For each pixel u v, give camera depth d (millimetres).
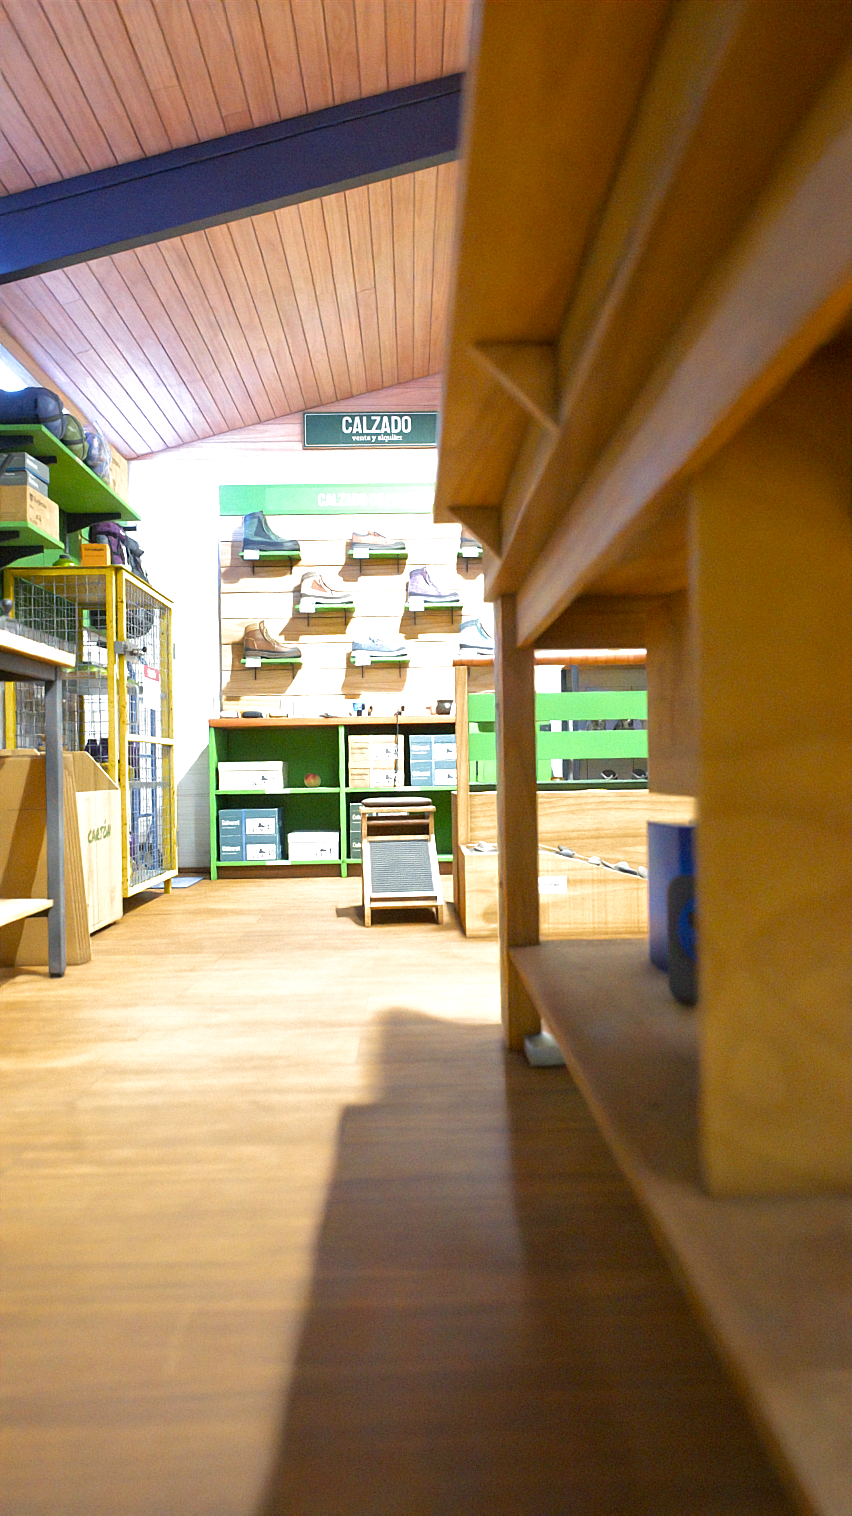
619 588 1822
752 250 571
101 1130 1485
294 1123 1500
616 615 1901
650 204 585
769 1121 764
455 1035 1977
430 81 3013
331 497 5274
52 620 4135
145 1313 980
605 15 537
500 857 1935
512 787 1863
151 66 2649
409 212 3703
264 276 3855
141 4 2444
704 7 476
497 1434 793
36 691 3968
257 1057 1850
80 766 3551
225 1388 858
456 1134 1443
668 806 3575
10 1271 1067
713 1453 766
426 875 3493
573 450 1019
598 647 1899
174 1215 1196
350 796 5272
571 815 3566
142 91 2728
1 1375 882
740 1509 708
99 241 2992
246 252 3655
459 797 3521
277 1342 926
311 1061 1818
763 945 765
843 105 450
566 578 1263
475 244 770
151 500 5279
